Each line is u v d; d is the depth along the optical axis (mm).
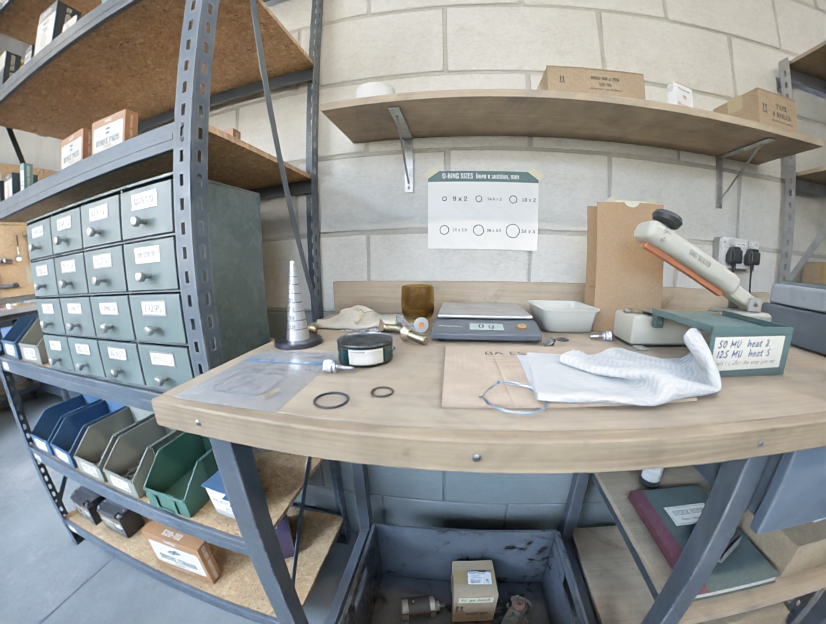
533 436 247
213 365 449
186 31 328
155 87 642
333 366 394
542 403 296
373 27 699
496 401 305
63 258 461
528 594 786
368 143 780
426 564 852
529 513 952
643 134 608
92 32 379
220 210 500
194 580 673
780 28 500
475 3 651
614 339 543
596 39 629
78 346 500
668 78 619
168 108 770
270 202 847
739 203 661
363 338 464
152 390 488
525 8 636
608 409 282
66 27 372
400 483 988
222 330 524
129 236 422
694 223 696
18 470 1014
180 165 375
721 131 501
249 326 605
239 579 710
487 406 300
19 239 1660
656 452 227
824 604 316
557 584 689
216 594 647
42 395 1876
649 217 547
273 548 415
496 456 246
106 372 499
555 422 267
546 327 601
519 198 755
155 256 419
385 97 551
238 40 544
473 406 302
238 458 361
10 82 391
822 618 307
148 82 610
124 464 666
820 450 220
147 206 404
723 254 663
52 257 478
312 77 718
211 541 553
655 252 474
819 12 445
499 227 778
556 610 657
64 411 799
